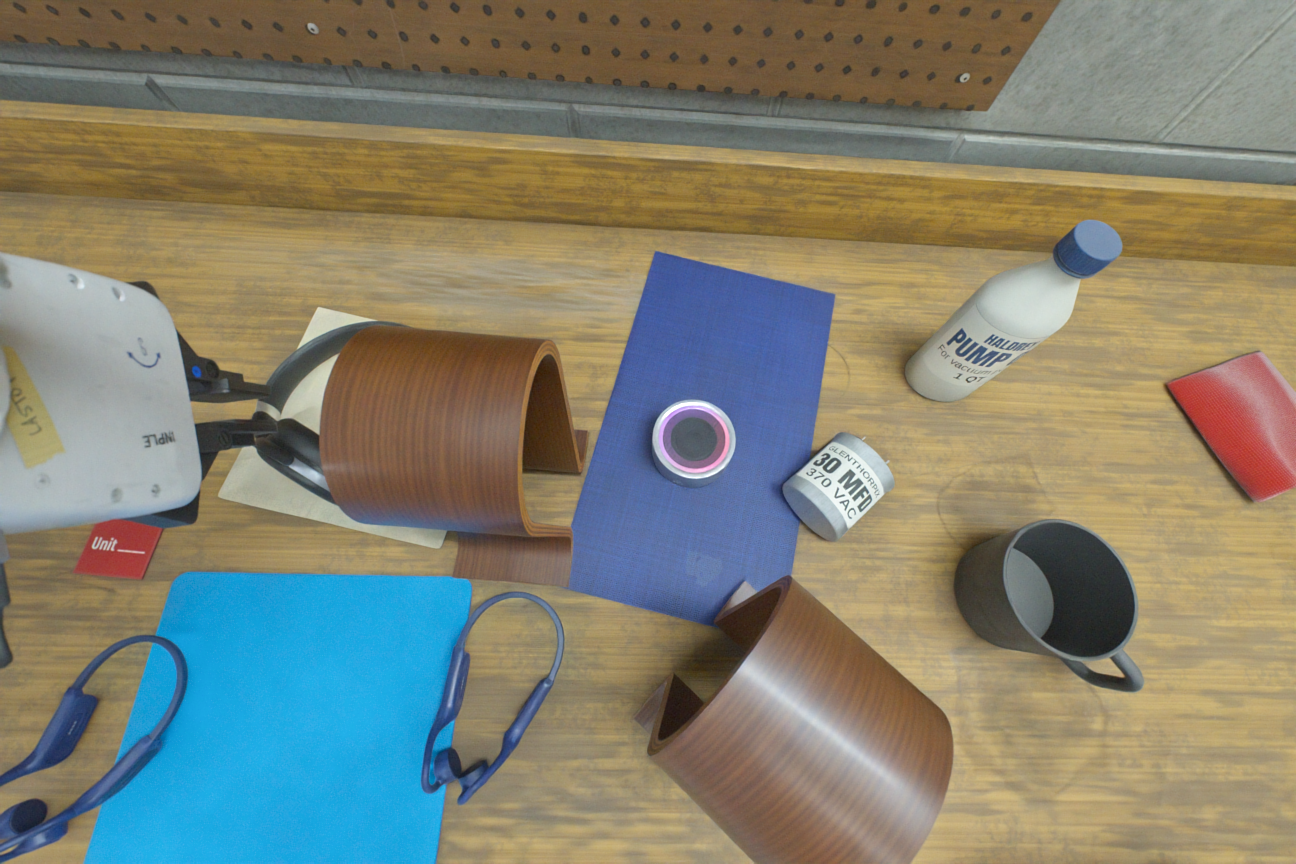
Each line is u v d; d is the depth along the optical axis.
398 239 0.595
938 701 0.470
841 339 0.588
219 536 0.479
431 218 0.608
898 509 0.527
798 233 0.623
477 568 0.470
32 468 0.173
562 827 0.422
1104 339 0.609
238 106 0.526
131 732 0.422
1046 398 0.579
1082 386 0.587
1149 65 0.474
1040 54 0.466
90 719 0.426
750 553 0.501
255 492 0.492
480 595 0.476
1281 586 0.525
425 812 0.417
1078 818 0.446
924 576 0.506
